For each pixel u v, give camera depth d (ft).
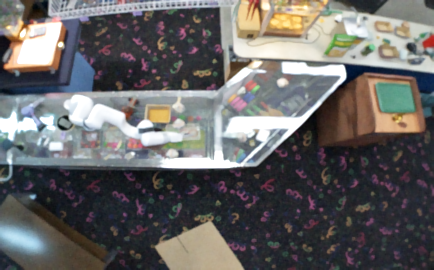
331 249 8.979
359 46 7.124
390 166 9.786
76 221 8.718
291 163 9.593
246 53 6.820
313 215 9.226
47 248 7.128
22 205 7.354
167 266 8.580
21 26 6.053
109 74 9.933
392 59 7.122
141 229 8.812
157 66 10.102
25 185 8.852
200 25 10.602
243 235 8.958
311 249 8.951
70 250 7.173
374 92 6.790
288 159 9.618
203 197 9.171
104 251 8.075
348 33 6.179
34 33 6.036
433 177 9.799
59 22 6.533
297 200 9.316
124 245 8.652
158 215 8.952
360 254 8.974
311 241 9.016
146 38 10.344
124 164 6.187
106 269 8.416
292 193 9.362
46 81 6.200
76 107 4.688
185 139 6.653
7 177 8.859
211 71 10.176
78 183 9.011
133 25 10.450
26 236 7.153
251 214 9.131
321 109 9.409
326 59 6.940
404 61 7.146
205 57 10.291
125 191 9.060
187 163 6.280
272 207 9.220
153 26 10.482
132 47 10.226
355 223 9.230
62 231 8.118
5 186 8.781
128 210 8.926
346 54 7.025
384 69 7.539
